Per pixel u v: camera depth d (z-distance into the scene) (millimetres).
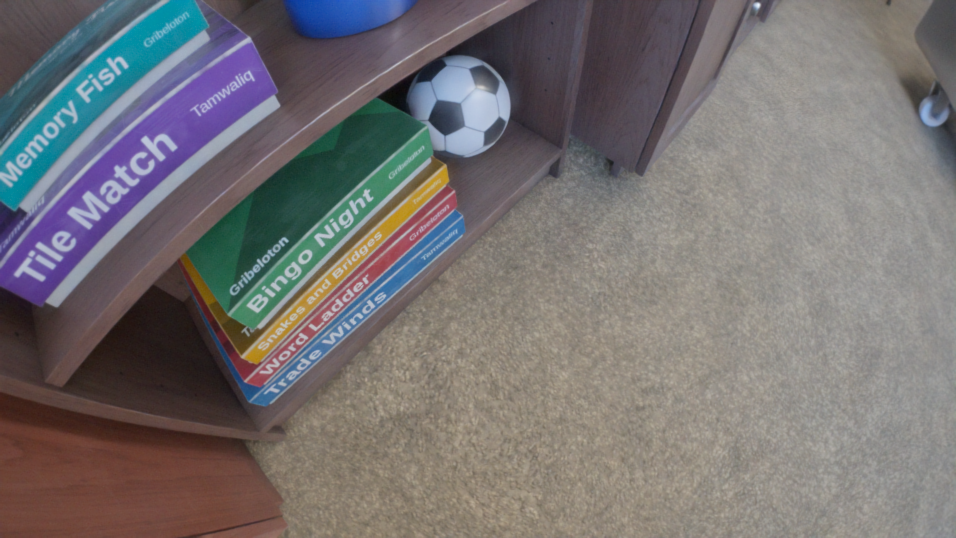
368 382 610
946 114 742
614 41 516
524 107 682
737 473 492
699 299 634
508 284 674
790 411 523
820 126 819
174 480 321
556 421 564
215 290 360
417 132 436
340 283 474
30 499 143
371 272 499
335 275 449
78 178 188
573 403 575
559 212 734
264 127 281
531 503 510
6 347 168
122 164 210
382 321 579
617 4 465
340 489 531
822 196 715
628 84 556
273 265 369
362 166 418
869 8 1245
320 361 542
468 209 644
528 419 569
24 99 165
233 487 409
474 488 526
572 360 606
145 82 214
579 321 635
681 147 794
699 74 582
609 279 665
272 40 346
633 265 674
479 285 677
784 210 705
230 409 470
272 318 411
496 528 496
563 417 566
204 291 433
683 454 519
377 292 531
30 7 195
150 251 235
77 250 212
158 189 249
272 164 273
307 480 538
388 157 421
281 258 372
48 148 171
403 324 653
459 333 640
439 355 625
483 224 636
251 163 263
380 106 462
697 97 705
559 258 690
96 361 273
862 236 659
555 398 581
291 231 385
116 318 228
